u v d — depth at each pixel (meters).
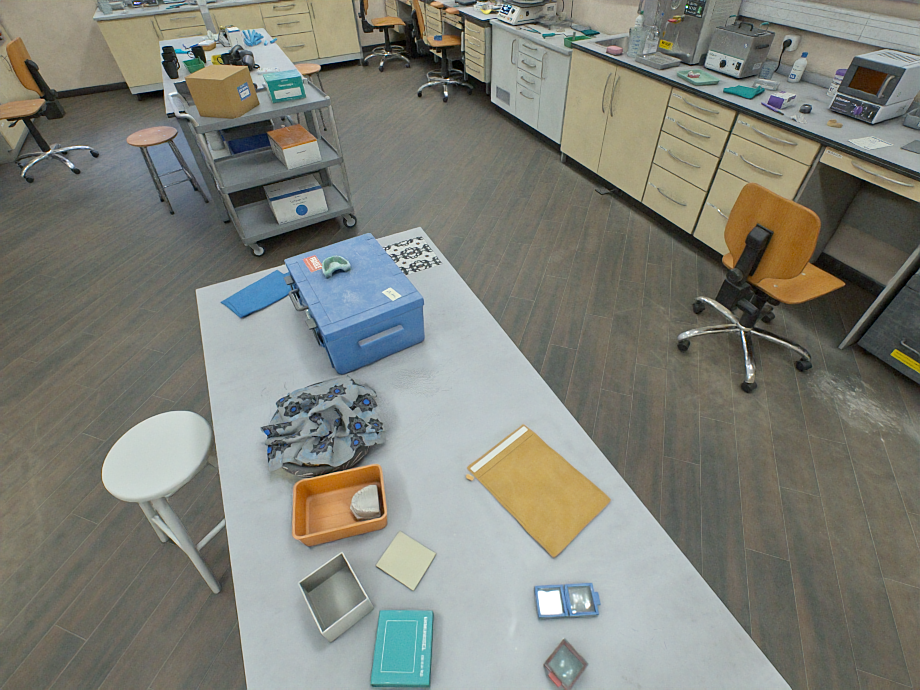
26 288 2.937
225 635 1.564
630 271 2.912
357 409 1.081
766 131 2.361
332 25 5.743
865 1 2.316
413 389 1.206
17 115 3.704
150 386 2.343
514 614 0.836
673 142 2.888
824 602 1.591
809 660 1.477
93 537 1.809
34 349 2.550
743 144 2.491
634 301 2.711
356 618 0.822
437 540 0.932
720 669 0.772
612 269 2.931
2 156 4.233
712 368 2.338
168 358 2.477
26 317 2.740
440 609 0.845
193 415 1.521
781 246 1.802
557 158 4.068
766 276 1.910
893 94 2.097
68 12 5.119
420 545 0.920
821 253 2.887
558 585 0.856
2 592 1.676
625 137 3.231
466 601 0.853
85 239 3.325
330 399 1.056
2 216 3.585
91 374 2.410
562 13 3.979
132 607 1.632
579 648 0.798
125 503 1.905
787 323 2.552
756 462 1.967
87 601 1.649
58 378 2.396
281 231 3.061
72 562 1.745
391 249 1.654
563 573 0.883
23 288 2.938
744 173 2.540
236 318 1.417
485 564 0.898
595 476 1.022
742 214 1.908
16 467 2.035
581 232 3.236
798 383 2.258
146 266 3.074
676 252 3.043
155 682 1.477
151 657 1.525
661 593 0.855
